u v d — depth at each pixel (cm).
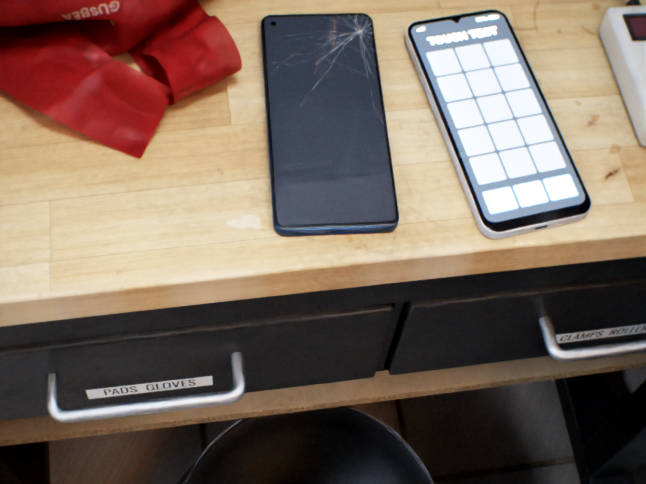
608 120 60.8
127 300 55.4
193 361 70.7
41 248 55.0
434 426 142.7
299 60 60.4
